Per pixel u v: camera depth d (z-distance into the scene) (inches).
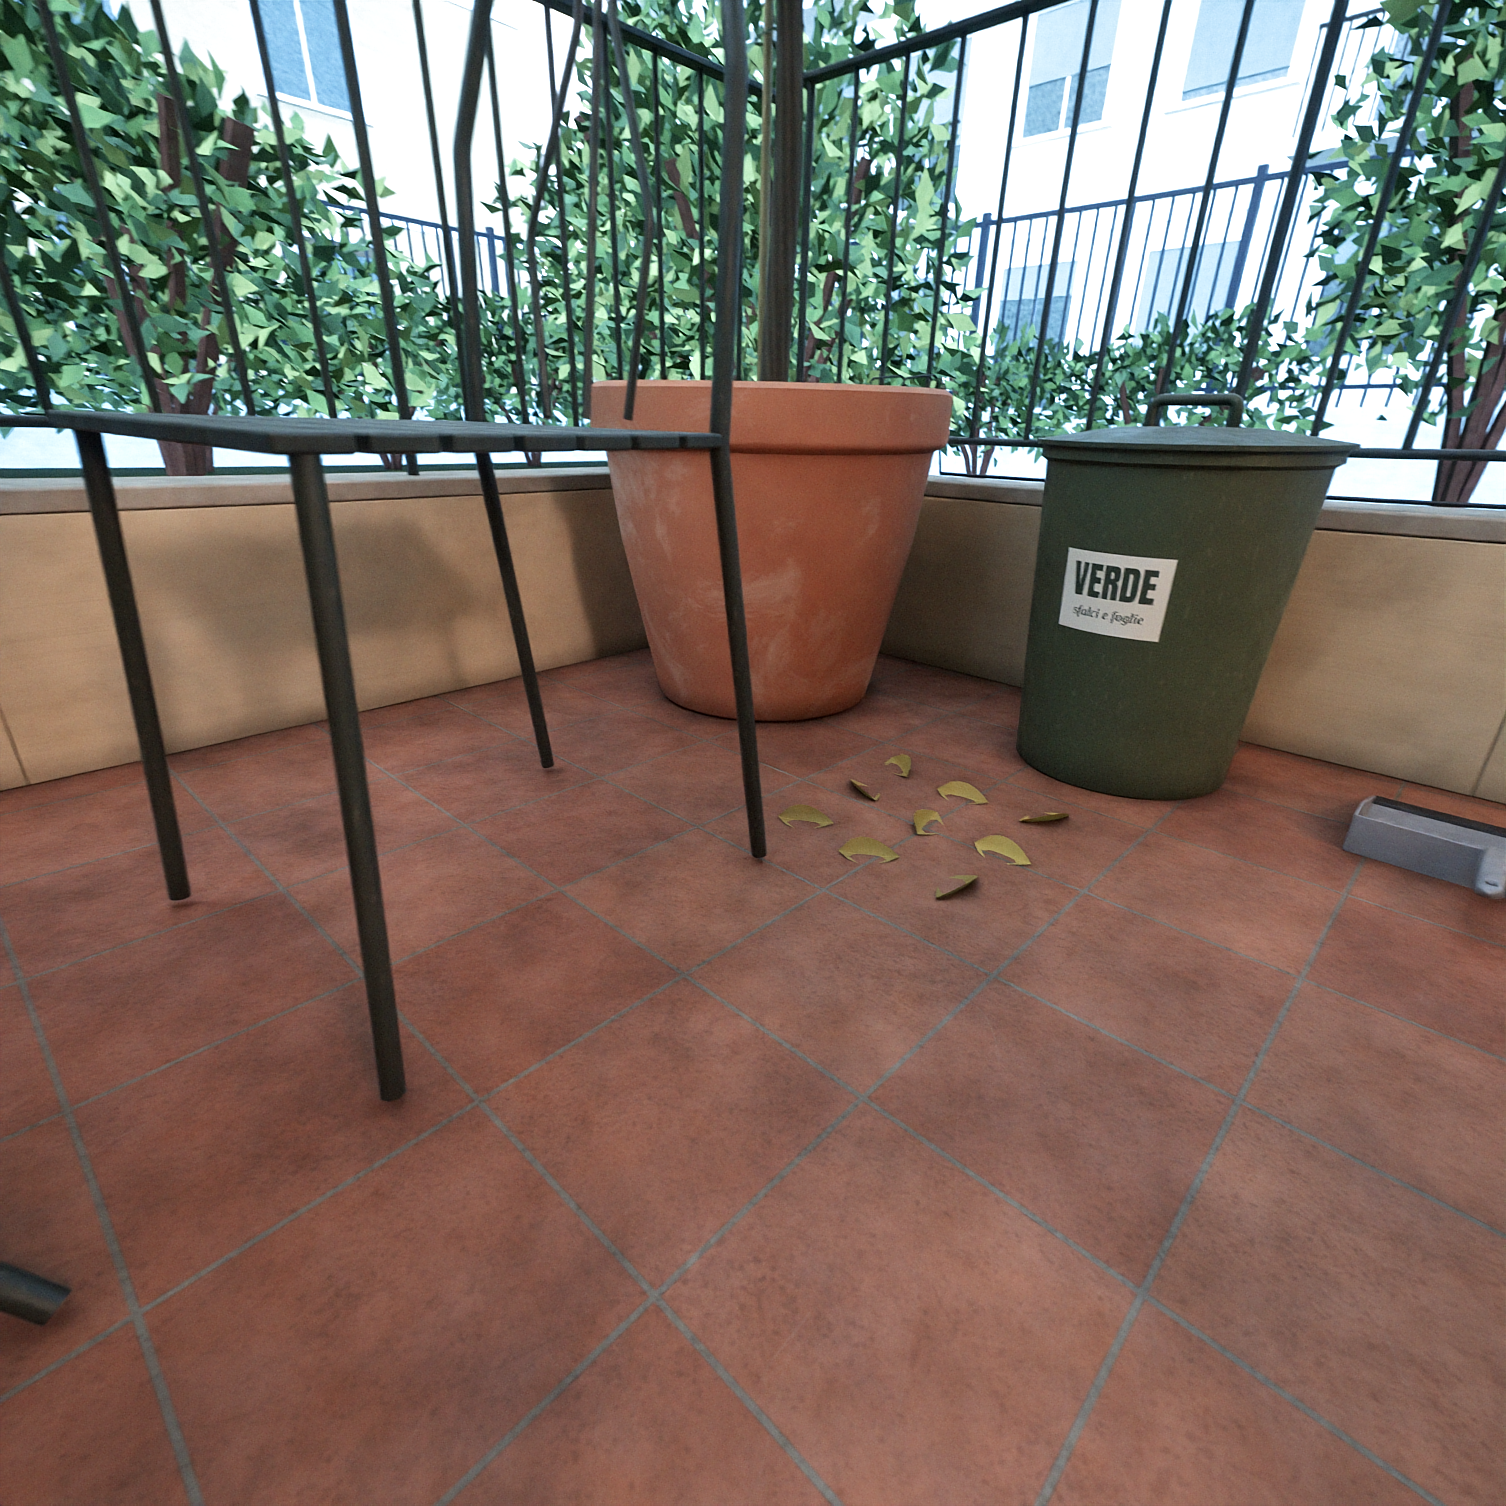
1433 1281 19.23
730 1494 15.08
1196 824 40.20
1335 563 45.19
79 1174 20.97
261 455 239.67
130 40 92.28
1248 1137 22.73
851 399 41.54
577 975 28.34
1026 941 30.82
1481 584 41.46
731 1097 23.46
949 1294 18.45
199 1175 20.93
